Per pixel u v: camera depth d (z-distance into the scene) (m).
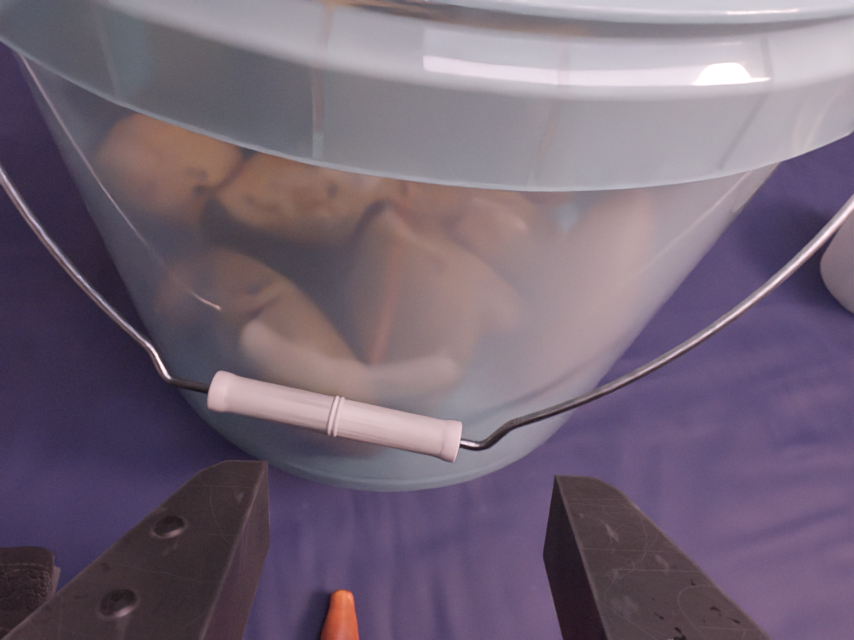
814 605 0.307
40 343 0.336
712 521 0.325
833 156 0.507
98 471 0.303
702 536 0.320
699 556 0.314
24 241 0.371
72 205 0.390
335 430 0.221
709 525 0.324
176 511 0.144
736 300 0.410
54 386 0.324
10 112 0.428
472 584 0.294
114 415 0.319
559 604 0.154
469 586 0.294
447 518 0.310
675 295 0.406
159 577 0.126
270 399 0.221
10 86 0.442
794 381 0.380
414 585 0.291
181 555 0.132
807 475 0.346
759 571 0.313
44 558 0.261
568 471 0.331
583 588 0.135
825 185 0.485
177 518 0.140
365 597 0.286
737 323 0.399
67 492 0.296
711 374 0.375
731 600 0.129
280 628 0.275
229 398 0.220
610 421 0.350
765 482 0.341
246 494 0.151
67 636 0.113
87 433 0.312
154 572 0.128
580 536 0.144
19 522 0.286
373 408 0.224
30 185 0.395
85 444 0.309
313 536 0.298
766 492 0.337
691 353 0.382
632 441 0.345
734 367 0.380
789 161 0.496
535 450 0.335
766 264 0.431
